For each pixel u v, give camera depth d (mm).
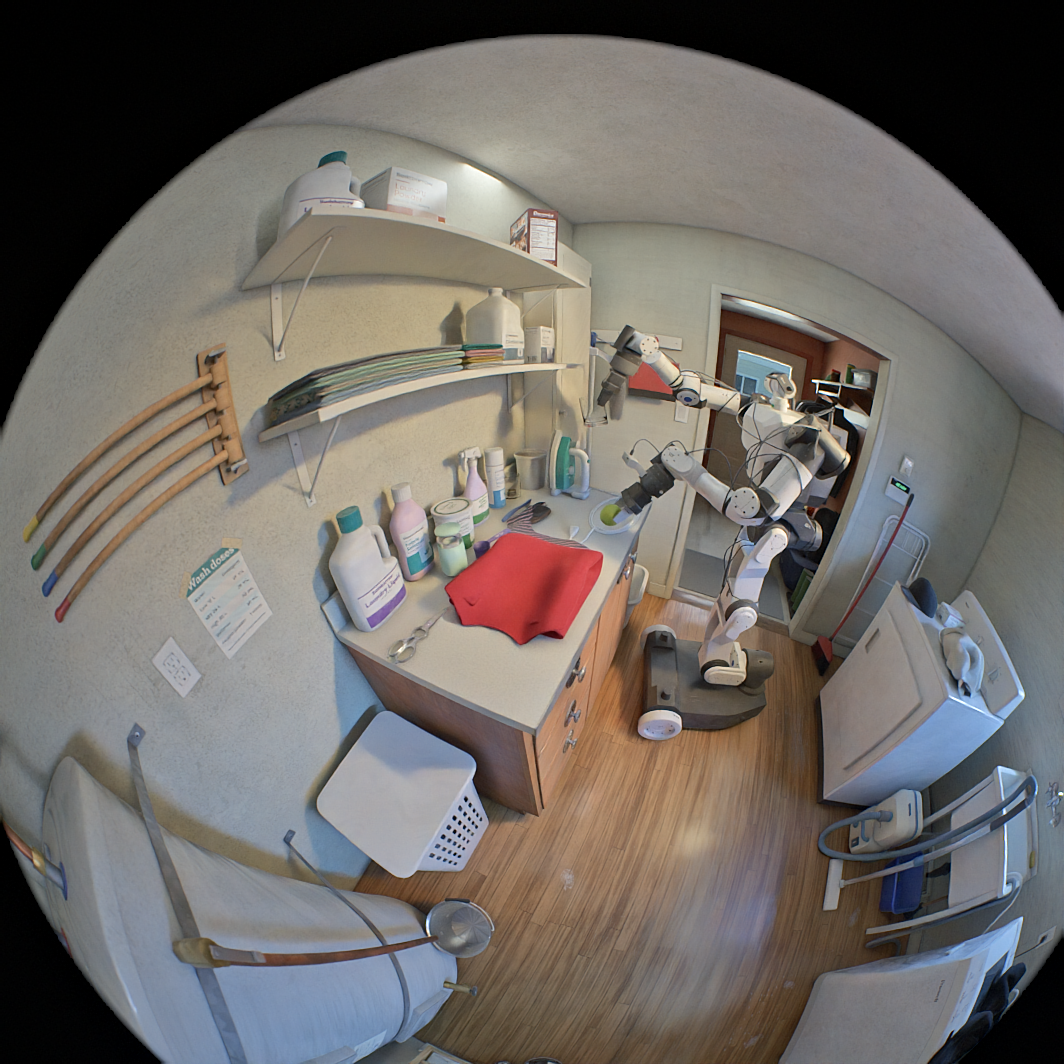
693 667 1604
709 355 1135
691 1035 450
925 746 653
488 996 649
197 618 361
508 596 813
